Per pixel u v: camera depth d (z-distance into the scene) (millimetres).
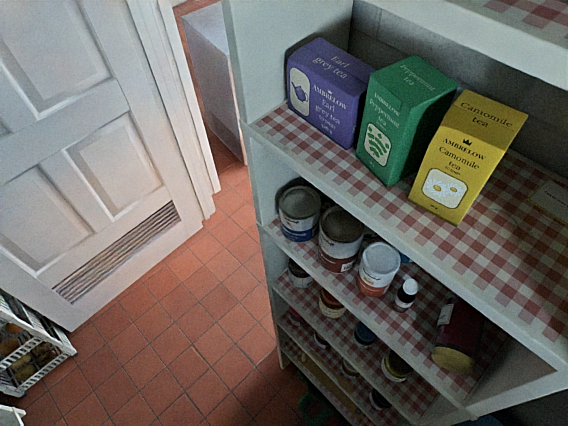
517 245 432
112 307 2067
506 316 387
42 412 1782
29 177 1347
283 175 721
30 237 1486
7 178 1286
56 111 1280
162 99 1608
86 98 1331
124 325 2008
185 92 1830
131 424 1745
